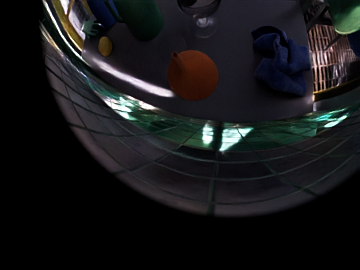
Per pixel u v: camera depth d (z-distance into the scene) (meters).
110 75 0.261
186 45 0.349
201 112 0.265
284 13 0.426
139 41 0.339
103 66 0.267
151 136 0.168
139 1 0.245
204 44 0.355
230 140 0.573
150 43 0.340
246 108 0.278
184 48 0.345
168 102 0.266
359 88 0.131
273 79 0.269
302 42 0.377
